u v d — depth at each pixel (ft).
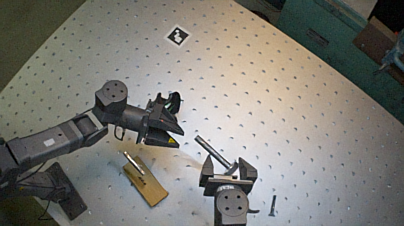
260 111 3.100
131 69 3.233
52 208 2.786
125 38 3.350
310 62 3.277
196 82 3.191
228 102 3.127
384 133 3.034
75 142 2.006
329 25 3.506
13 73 6.051
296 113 3.097
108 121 2.164
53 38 3.359
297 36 4.159
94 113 2.143
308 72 3.240
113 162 2.932
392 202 2.800
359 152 2.971
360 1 3.048
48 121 3.050
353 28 3.158
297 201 2.827
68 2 6.607
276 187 2.869
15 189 1.777
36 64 3.256
